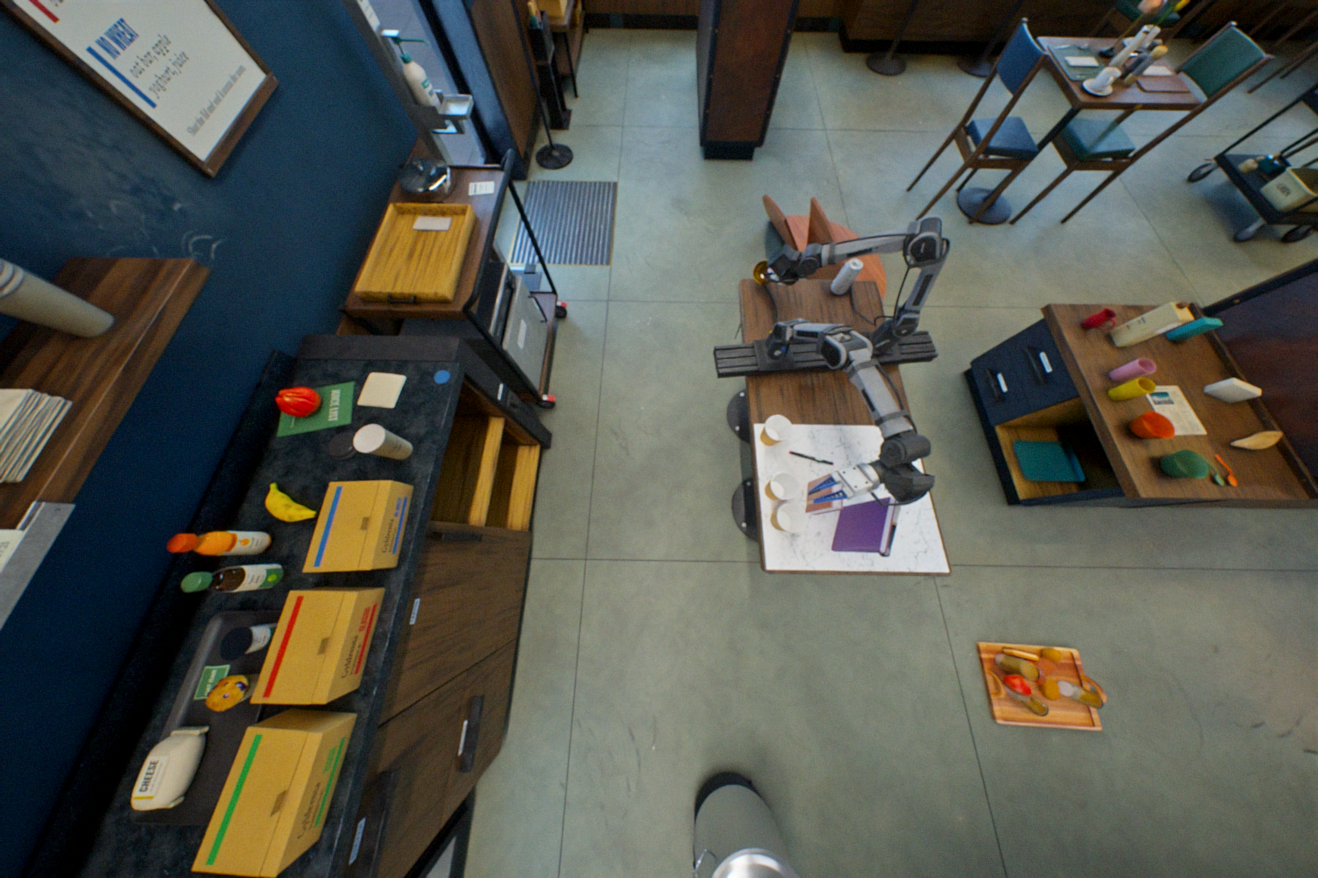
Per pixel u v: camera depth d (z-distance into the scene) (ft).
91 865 1.960
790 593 5.185
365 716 2.210
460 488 4.025
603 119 9.194
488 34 6.464
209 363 2.559
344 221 3.621
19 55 1.788
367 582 2.485
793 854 4.175
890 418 2.124
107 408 1.662
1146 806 4.354
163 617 2.311
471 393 3.673
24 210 1.809
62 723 1.950
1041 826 4.280
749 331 3.867
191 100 2.420
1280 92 9.852
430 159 4.053
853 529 2.814
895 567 3.007
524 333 5.019
